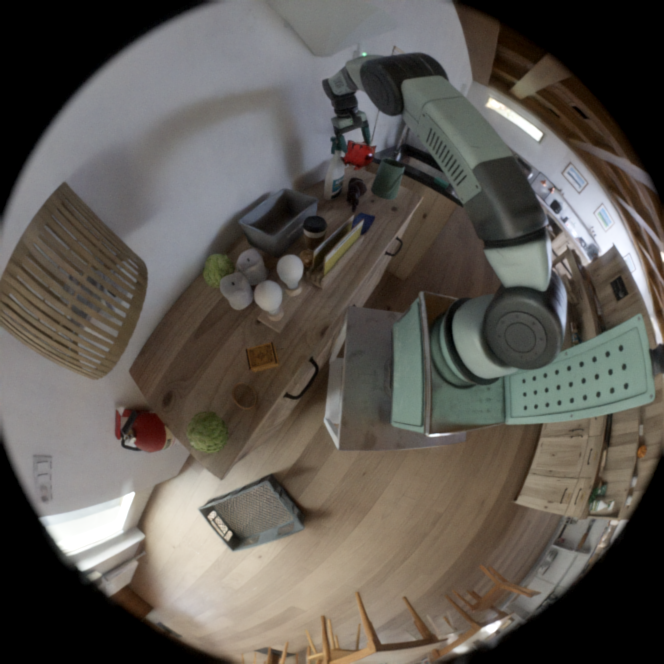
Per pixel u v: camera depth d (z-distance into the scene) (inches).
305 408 47.86
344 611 18.17
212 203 15.67
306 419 46.86
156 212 10.65
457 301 12.05
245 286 17.02
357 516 37.57
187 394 15.22
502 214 4.97
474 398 10.93
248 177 17.22
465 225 86.61
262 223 22.00
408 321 15.34
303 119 15.88
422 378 12.08
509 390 10.79
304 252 20.22
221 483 37.16
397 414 14.76
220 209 17.14
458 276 70.05
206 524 30.43
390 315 23.22
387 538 34.55
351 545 33.34
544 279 4.79
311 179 27.04
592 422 21.82
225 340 17.62
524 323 6.07
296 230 21.02
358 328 22.20
